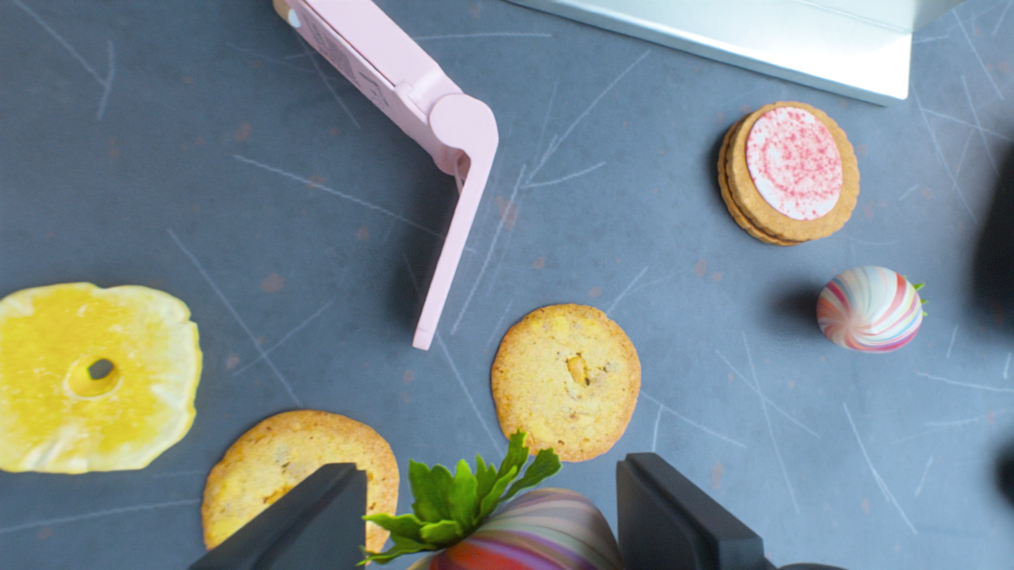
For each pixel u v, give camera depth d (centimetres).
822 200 23.5
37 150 18.2
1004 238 27.4
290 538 5.6
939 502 24.6
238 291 19.0
